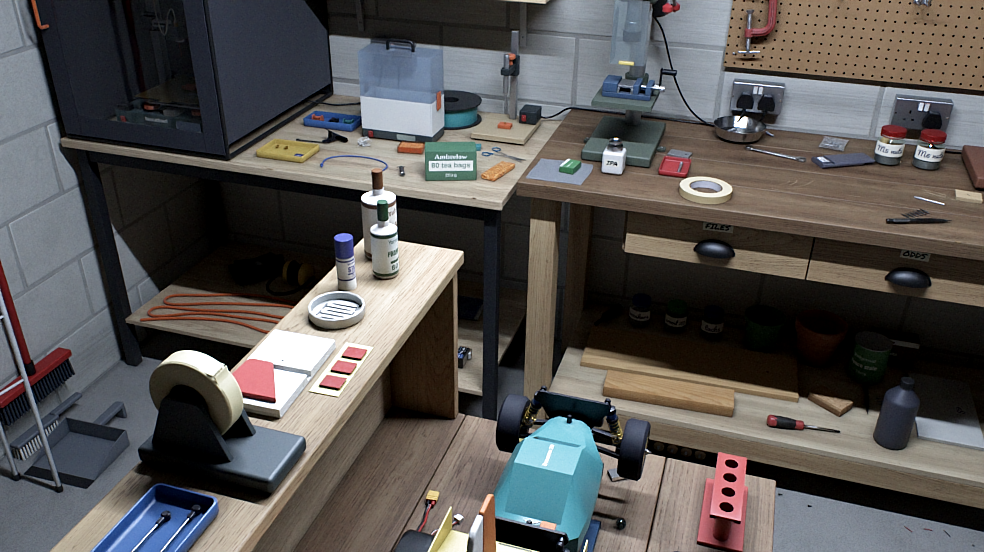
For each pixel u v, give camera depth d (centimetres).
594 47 267.3
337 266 114.2
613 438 121.6
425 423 138.7
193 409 81.1
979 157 232.5
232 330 289.5
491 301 244.8
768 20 242.7
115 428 266.6
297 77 276.8
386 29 285.7
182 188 326.3
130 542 76.4
